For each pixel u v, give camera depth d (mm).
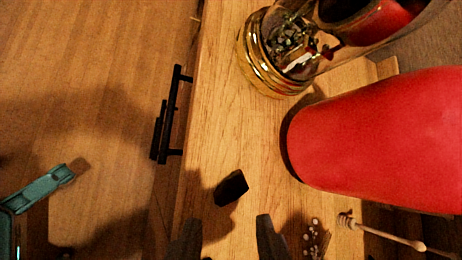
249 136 241
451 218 273
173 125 521
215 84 230
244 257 208
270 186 244
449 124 112
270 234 110
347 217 290
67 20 850
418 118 124
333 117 185
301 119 230
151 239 529
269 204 238
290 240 244
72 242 726
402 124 131
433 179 120
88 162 798
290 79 233
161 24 1075
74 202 751
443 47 382
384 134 139
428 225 357
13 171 681
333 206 299
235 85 244
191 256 97
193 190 194
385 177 143
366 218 340
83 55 858
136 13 1015
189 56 471
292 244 245
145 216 867
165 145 263
